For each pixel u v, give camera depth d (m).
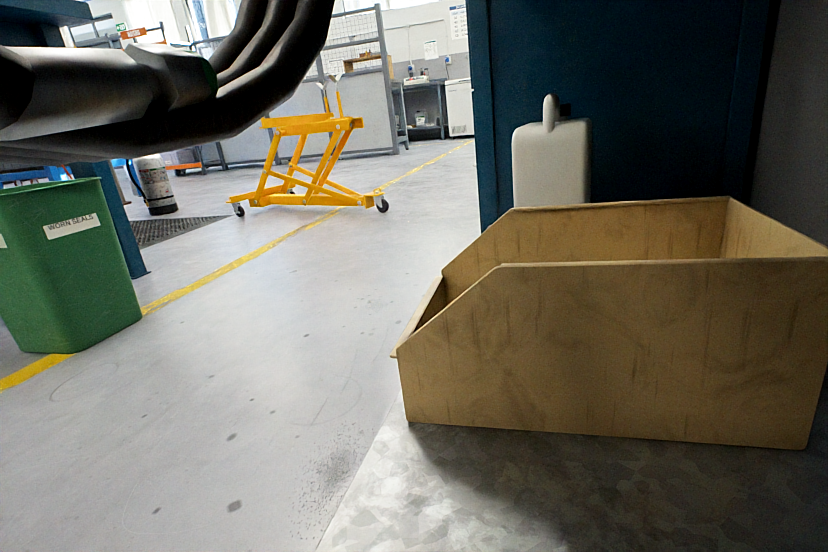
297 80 0.169
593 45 0.907
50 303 1.043
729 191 0.930
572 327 0.354
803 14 0.729
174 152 5.898
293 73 0.166
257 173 5.213
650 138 0.943
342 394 0.809
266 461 0.669
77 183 1.082
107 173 1.558
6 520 0.618
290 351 0.986
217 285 1.478
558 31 0.914
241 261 1.717
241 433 0.737
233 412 0.795
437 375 0.402
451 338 0.384
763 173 0.874
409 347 0.398
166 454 0.709
